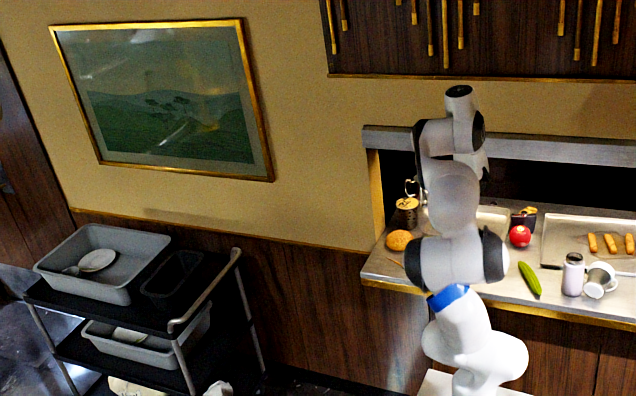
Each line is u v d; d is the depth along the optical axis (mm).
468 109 1492
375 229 2392
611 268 1969
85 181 3013
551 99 1818
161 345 2762
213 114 2403
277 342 3026
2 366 3547
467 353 1343
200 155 2556
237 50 2193
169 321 2243
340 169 2298
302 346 2957
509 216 2358
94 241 2873
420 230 2435
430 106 2000
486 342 1334
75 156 2941
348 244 2487
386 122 2104
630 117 1748
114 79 2532
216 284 2398
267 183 2497
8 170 3324
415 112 2036
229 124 2396
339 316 2725
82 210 3130
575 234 2257
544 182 4378
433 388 1790
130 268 2709
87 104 2687
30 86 2805
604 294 1972
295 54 2113
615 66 1675
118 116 2642
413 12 1821
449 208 1224
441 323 1265
